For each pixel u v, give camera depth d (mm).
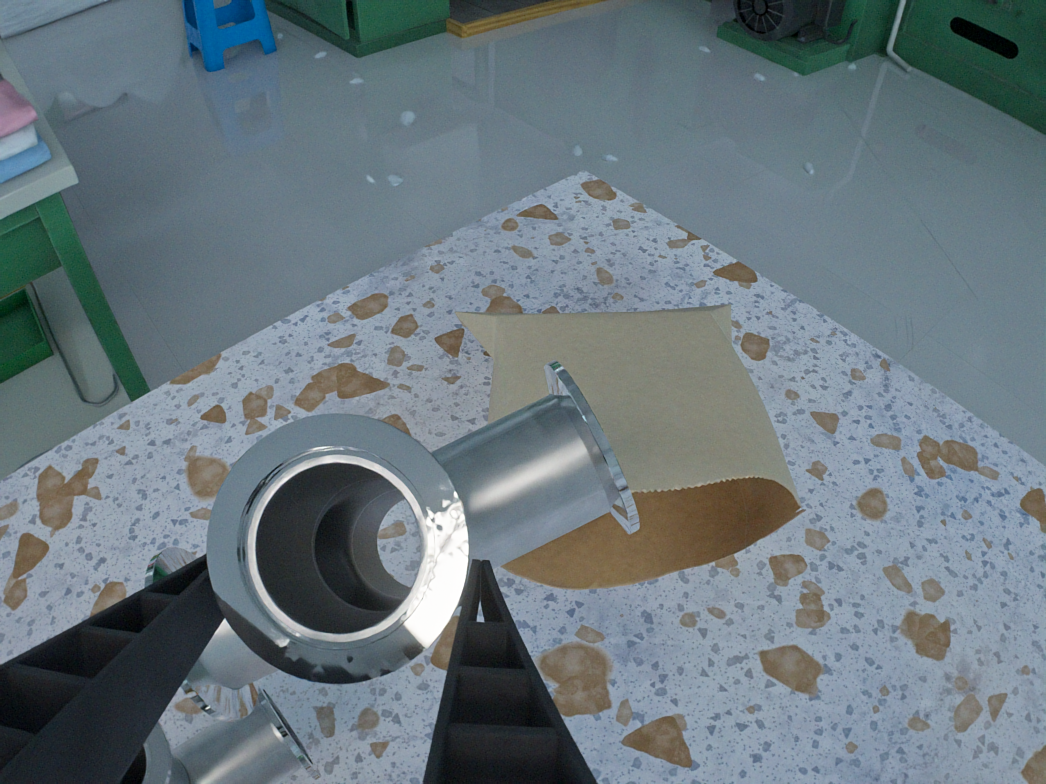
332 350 557
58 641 112
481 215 2170
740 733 373
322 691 383
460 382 538
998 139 2773
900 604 425
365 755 360
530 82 2806
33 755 83
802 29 2991
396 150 2421
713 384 457
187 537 442
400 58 2953
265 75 2850
